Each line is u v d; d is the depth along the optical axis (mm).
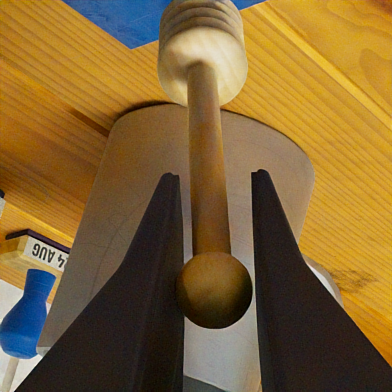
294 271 151
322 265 527
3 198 543
